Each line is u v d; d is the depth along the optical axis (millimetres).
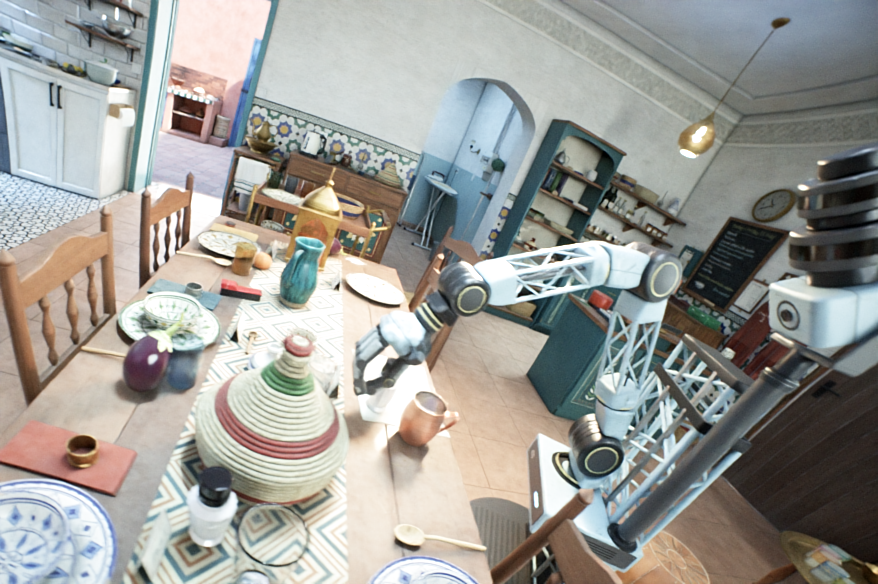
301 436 620
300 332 1127
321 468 630
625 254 782
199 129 7624
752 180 3500
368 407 989
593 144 3826
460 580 594
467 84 5660
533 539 749
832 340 608
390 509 751
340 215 1548
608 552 942
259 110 3551
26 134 3050
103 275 1062
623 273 798
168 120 6977
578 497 693
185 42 6800
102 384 741
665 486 855
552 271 792
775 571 1636
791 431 2775
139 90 3365
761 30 2617
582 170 3969
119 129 3319
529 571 1265
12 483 500
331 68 3410
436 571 588
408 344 784
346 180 3585
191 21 6637
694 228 4006
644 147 3866
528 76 3504
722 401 807
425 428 884
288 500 627
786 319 664
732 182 3682
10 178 3126
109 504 555
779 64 2877
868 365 599
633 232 4353
